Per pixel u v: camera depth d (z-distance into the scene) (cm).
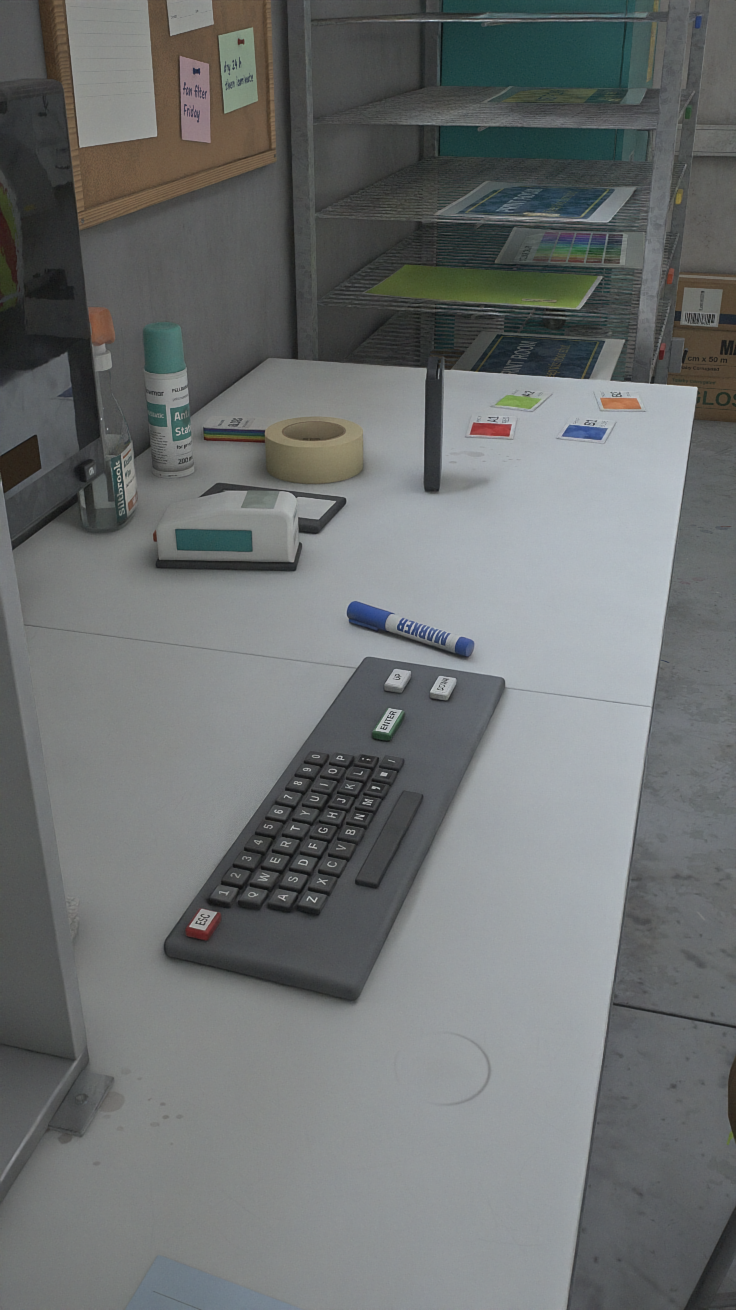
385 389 188.5
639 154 351.0
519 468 156.7
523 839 87.8
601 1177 168.6
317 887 80.3
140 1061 69.7
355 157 243.1
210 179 172.2
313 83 213.9
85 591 125.0
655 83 438.1
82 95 136.8
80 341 107.8
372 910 79.0
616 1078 183.9
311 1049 70.4
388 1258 58.7
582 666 110.4
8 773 59.3
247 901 79.1
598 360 238.8
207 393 185.3
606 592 124.0
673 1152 172.1
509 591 124.4
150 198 155.0
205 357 182.8
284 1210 61.1
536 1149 64.2
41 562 131.5
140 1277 58.0
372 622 116.3
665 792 249.8
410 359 309.4
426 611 120.5
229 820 90.1
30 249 98.1
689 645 306.1
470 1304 56.7
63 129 100.7
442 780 92.0
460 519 141.6
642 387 188.6
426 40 279.6
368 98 246.7
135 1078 68.6
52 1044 67.8
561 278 236.3
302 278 213.4
